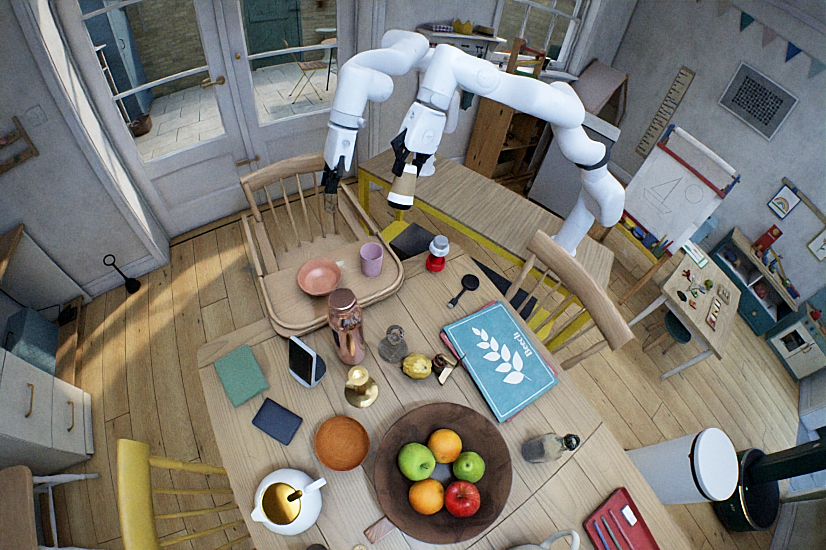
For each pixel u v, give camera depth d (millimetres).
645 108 2504
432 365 691
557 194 2197
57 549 450
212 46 1147
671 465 825
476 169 2558
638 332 1754
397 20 1384
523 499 546
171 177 1545
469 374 724
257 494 424
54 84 637
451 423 610
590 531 487
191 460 1050
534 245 909
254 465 537
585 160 672
